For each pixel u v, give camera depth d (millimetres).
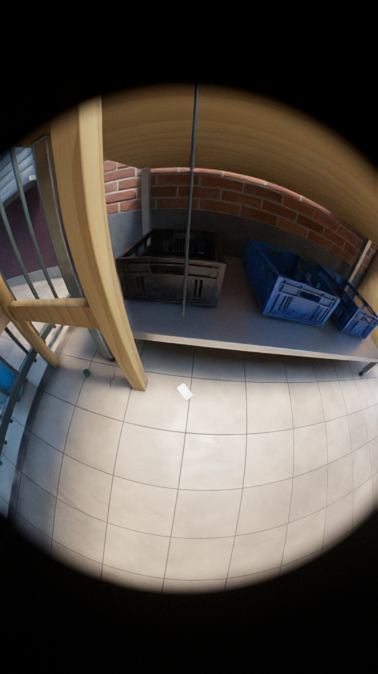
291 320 487
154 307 486
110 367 566
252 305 519
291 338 432
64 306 247
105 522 190
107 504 240
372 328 391
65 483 251
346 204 196
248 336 428
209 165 369
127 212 665
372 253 439
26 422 349
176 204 631
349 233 448
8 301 258
